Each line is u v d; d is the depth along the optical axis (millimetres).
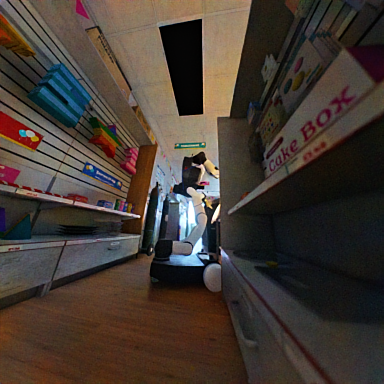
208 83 1870
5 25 580
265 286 277
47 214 916
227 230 863
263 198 461
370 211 322
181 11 1212
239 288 381
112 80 1230
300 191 362
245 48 733
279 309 193
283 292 250
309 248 523
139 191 1930
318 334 144
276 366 174
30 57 786
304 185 316
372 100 112
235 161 1052
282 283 270
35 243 601
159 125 2740
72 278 828
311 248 513
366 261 327
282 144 308
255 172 992
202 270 923
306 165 195
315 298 208
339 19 390
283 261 483
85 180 1230
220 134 1179
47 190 913
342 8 383
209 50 1498
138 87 1968
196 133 2929
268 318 196
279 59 742
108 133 1312
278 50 729
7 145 707
